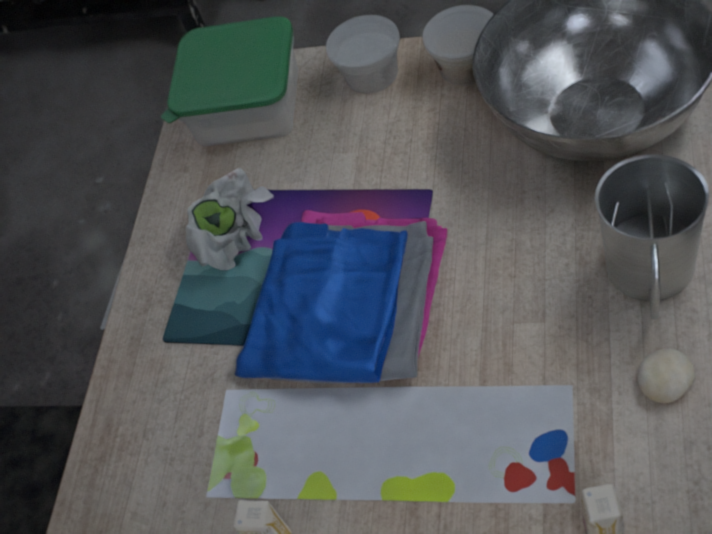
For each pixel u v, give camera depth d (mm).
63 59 3358
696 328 1310
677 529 1171
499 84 1558
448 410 1320
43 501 2408
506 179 1516
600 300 1364
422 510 1252
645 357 1276
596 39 1595
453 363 1359
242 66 1635
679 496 1192
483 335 1373
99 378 1473
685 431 1235
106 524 1336
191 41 1699
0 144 3186
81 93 3240
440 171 1553
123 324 1520
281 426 1361
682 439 1230
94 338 2666
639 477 1215
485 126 1585
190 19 3116
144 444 1393
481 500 1241
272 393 1393
